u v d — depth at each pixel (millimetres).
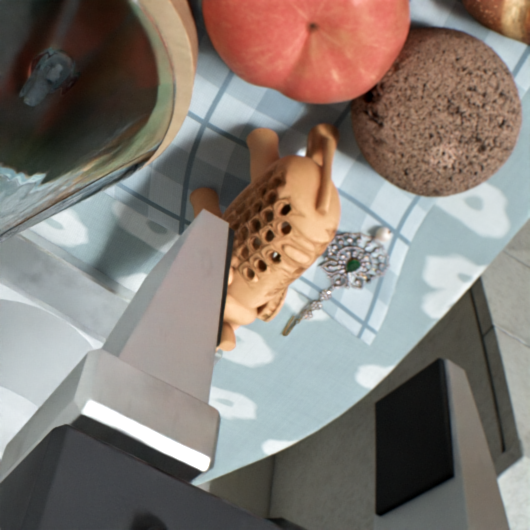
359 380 437
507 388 581
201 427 107
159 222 411
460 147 281
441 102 272
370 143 302
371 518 716
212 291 133
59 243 443
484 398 608
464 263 362
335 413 461
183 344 122
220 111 356
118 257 436
